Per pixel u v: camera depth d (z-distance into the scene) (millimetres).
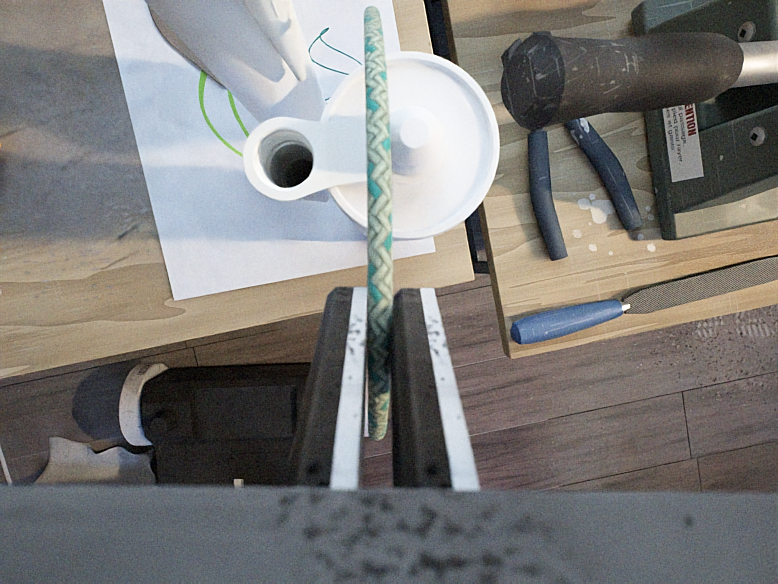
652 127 432
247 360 1244
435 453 59
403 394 71
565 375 1272
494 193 454
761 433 1305
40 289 361
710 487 1318
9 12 339
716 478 1316
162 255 361
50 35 341
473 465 57
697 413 1293
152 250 360
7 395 1236
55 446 1250
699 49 212
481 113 122
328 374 73
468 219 963
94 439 1255
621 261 465
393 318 96
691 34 217
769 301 473
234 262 361
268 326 1235
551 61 183
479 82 443
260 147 122
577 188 456
